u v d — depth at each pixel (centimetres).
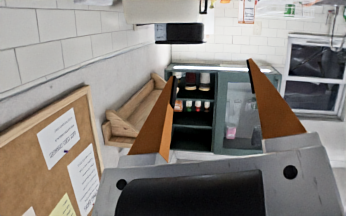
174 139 212.1
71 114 57.6
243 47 182.2
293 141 10.8
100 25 69.9
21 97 41.1
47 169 48.3
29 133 42.5
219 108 172.7
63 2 50.1
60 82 53.8
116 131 82.0
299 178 8.2
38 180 45.1
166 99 17.4
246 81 160.9
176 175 10.6
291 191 8.0
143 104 114.6
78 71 61.5
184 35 107.8
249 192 7.1
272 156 9.3
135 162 14.1
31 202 42.6
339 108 192.9
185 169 10.6
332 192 7.3
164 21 70.1
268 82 14.4
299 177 8.2
